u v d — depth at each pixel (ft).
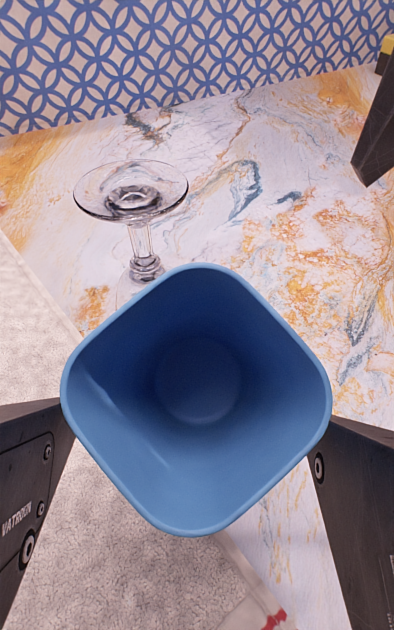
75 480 0.845
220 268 0.374
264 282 1.254
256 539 0.775
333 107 2.125
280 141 1.889
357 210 1.499
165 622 0.684
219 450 0.524
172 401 0.673
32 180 1.703
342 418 0.378
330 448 0.350
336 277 1.260
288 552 0.759
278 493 0.829
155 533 0.774
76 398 0.379
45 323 1.142
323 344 1.083
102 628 0.682
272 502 0.818
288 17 2.164
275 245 1.377
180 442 0.567
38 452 0.315
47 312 1.171
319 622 0.691
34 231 1.462
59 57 1.866
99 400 0.431
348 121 2.007
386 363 1.038
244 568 0.732
